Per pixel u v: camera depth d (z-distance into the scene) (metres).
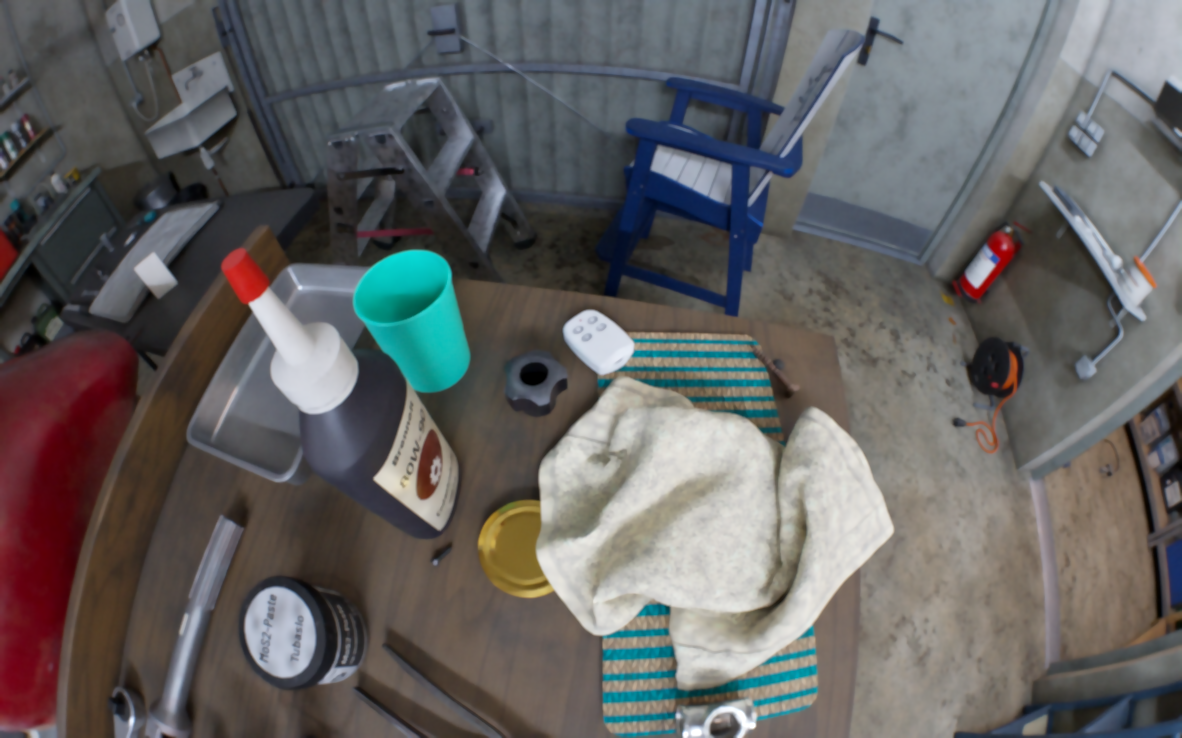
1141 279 0.491
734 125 1.410
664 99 1.406
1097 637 0.672
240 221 0.749
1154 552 0.753
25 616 0.114
